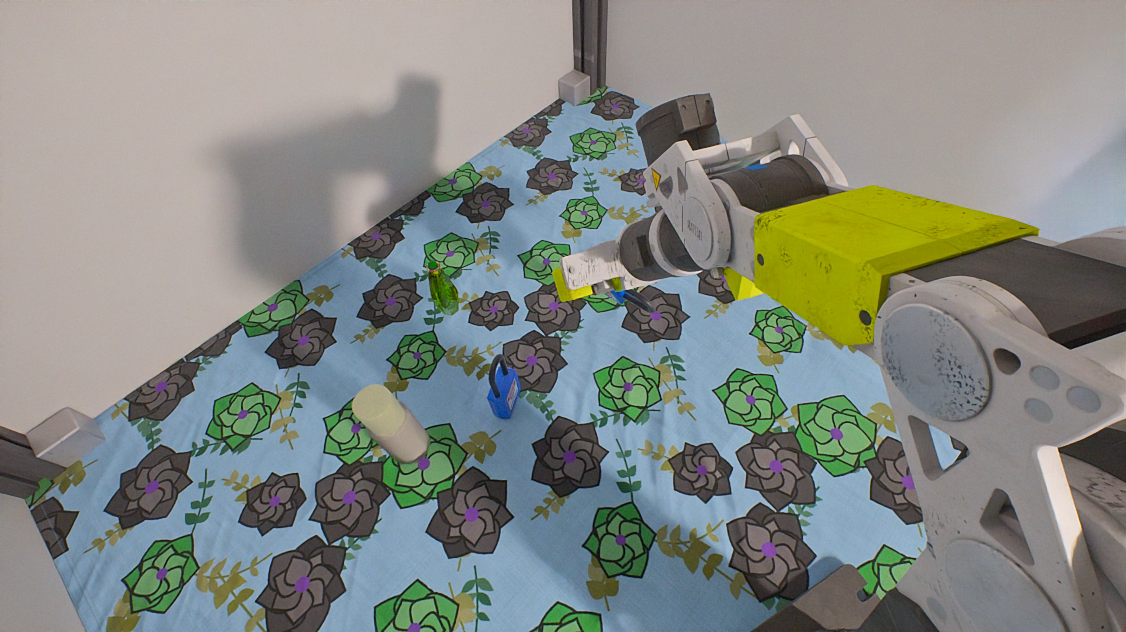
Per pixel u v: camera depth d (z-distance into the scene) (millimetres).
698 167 272
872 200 225
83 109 400
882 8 528
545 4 711
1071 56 455
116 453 518
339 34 519
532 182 730
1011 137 524
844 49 577
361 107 582
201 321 575
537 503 475
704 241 274
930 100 552
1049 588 133
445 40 619
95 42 385
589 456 499
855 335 188
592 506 472
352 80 556
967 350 136
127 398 553
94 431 517
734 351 561
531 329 587
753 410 521
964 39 499
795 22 594
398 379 555
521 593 433
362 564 451
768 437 504
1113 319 134
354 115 581
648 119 346
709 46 687
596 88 846
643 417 520
